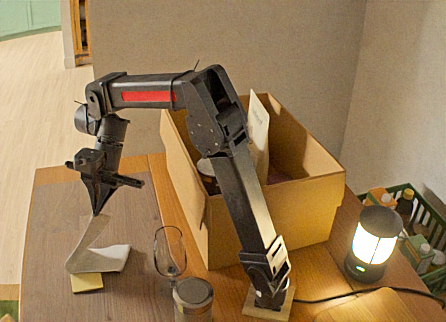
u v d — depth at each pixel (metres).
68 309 0.726
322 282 0.820
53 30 5.128
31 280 0.776
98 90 0.702
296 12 1.499
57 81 3.596
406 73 1.393
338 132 1.886
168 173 1.133
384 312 0.724
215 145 0.598
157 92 0.634
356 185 1.852
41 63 4.039
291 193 0.788
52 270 0.808
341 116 1.839
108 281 0.799
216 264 0.839
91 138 2.732
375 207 0.782
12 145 2.624
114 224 0.947
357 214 1.008
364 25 1.600
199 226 0.774
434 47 1.214
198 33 1.442
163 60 1.461
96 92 0.707
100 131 0.753
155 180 1.103
